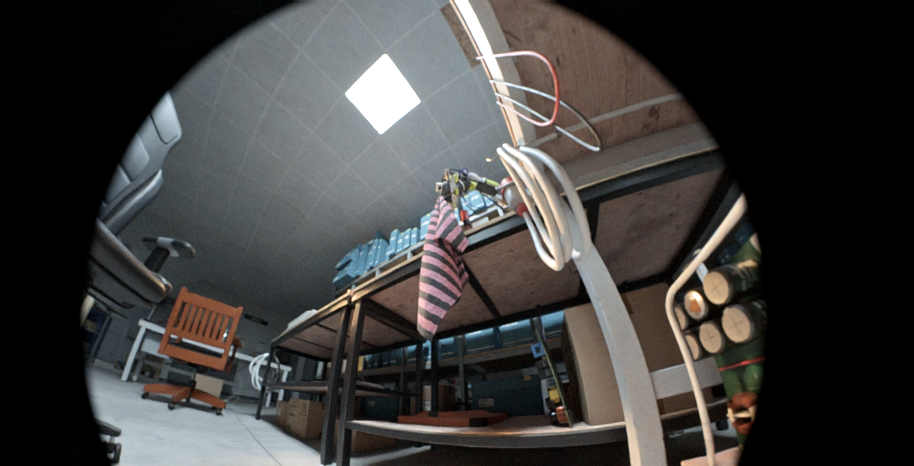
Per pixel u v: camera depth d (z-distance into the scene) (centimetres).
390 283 76.9
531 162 21.7
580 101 24.7
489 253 67.1
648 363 26.7
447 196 76.1
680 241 45.9
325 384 81.1
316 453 78.2
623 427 23.3
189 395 105.1
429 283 47.5
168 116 31.3
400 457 87.3
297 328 128.7
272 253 339.1
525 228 50.2
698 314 10.9
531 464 64.9
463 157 199.7
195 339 109.1
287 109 133.7
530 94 26.2
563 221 19.5
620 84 18.6
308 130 159.2
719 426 32.3
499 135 171.0
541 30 14.9
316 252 348.0
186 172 155.7
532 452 82.7
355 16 70.2
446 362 132.5
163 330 153.4
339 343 85.4
